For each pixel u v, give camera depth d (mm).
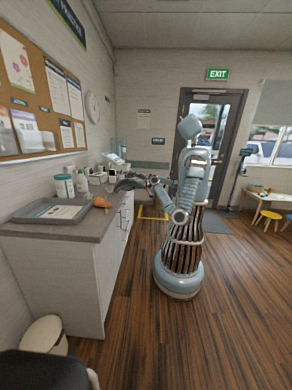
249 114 2279
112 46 2050
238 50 1994
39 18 811
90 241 631
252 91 2162
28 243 662
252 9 1401
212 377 829
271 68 2045
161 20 1578
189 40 1867
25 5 724
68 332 956
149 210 2776
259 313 1156
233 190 2627
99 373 824
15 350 531
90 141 1558
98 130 1755
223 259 1680
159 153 2608
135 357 891
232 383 811
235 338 1000
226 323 1081
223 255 1740
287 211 2869
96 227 684
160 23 1619
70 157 1205
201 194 934
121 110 2379
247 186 2607
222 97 2221
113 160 1442
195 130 819
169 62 2095
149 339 975
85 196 958
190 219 746
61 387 445
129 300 1205
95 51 1530
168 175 2756
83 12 1250
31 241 655
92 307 825
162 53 2061
